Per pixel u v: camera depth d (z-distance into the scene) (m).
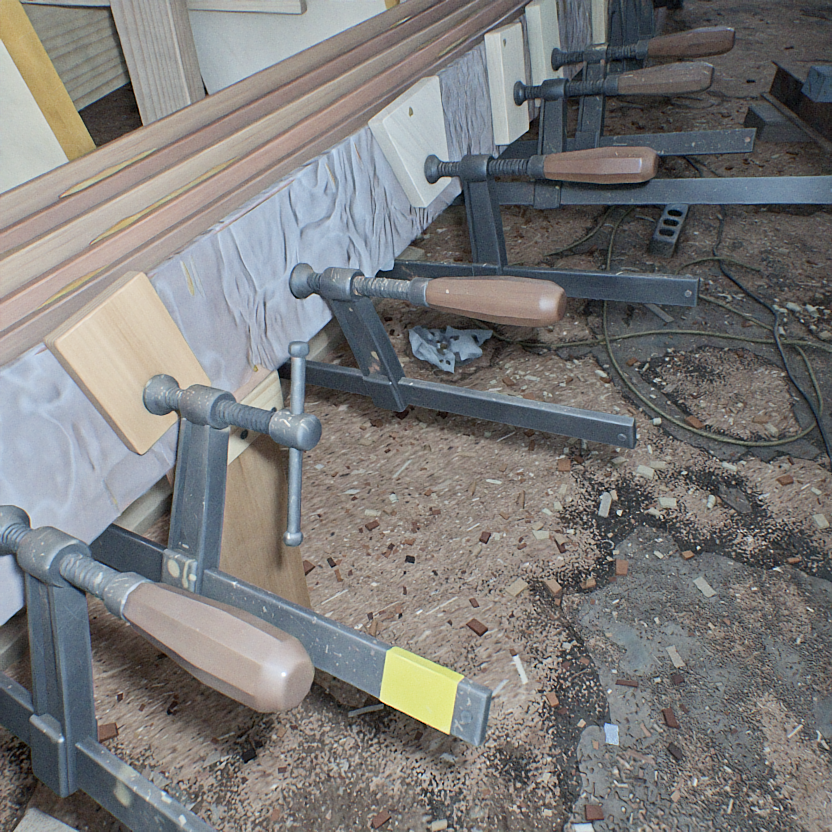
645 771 0.773
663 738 0.799
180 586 0.432
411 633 0.893
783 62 2.103
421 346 1.317
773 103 2.123
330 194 0.590
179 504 0.439
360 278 0.512
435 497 1.056
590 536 1.014
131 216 0.470
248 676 0.258
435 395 0.574
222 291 0.506
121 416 0.434
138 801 0.336
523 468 1.103
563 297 0.433
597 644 0.887
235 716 0.814
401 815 0.741
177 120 0.518
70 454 0.426
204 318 0.496
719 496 1.070
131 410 0.440
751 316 1.430
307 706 0.829
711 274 1.553
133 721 0.806
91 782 0.360
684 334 1.385
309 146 0.575
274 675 0.256
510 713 0.821
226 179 0.521
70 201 0.446
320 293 0.602
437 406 0.586
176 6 0.740
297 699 0.264
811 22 3.180
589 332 1.391
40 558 0.337
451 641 0.885
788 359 1.323
